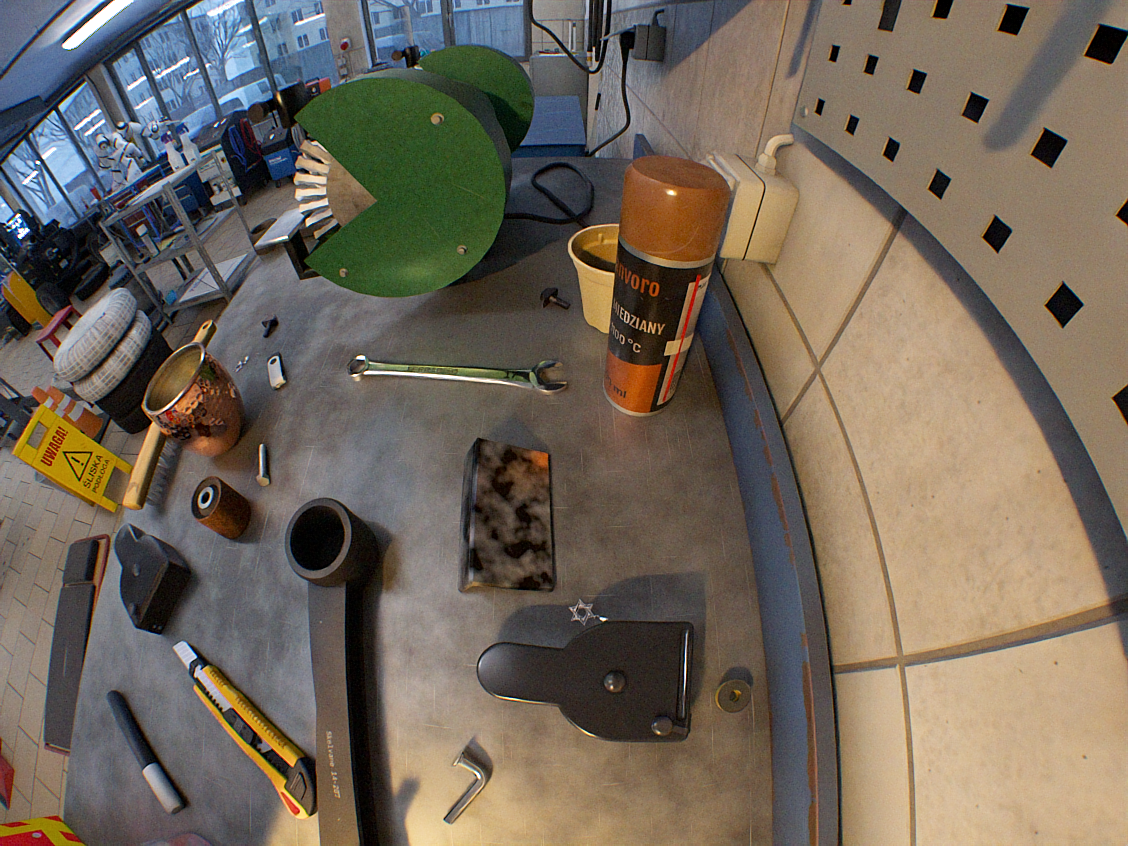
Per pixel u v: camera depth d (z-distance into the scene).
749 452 0.292
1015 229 0.070
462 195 0.296
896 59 0.092
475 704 0.221
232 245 2.369
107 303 1.017
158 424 0.236
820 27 0.129
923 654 0.129
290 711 0.198
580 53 2.342
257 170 2.896
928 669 0.121
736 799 0.178
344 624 0.219
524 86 0.452
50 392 0.946
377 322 0.414
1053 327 0.063
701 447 0.333
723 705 0.214
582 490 0.311
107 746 0.127
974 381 0.115
